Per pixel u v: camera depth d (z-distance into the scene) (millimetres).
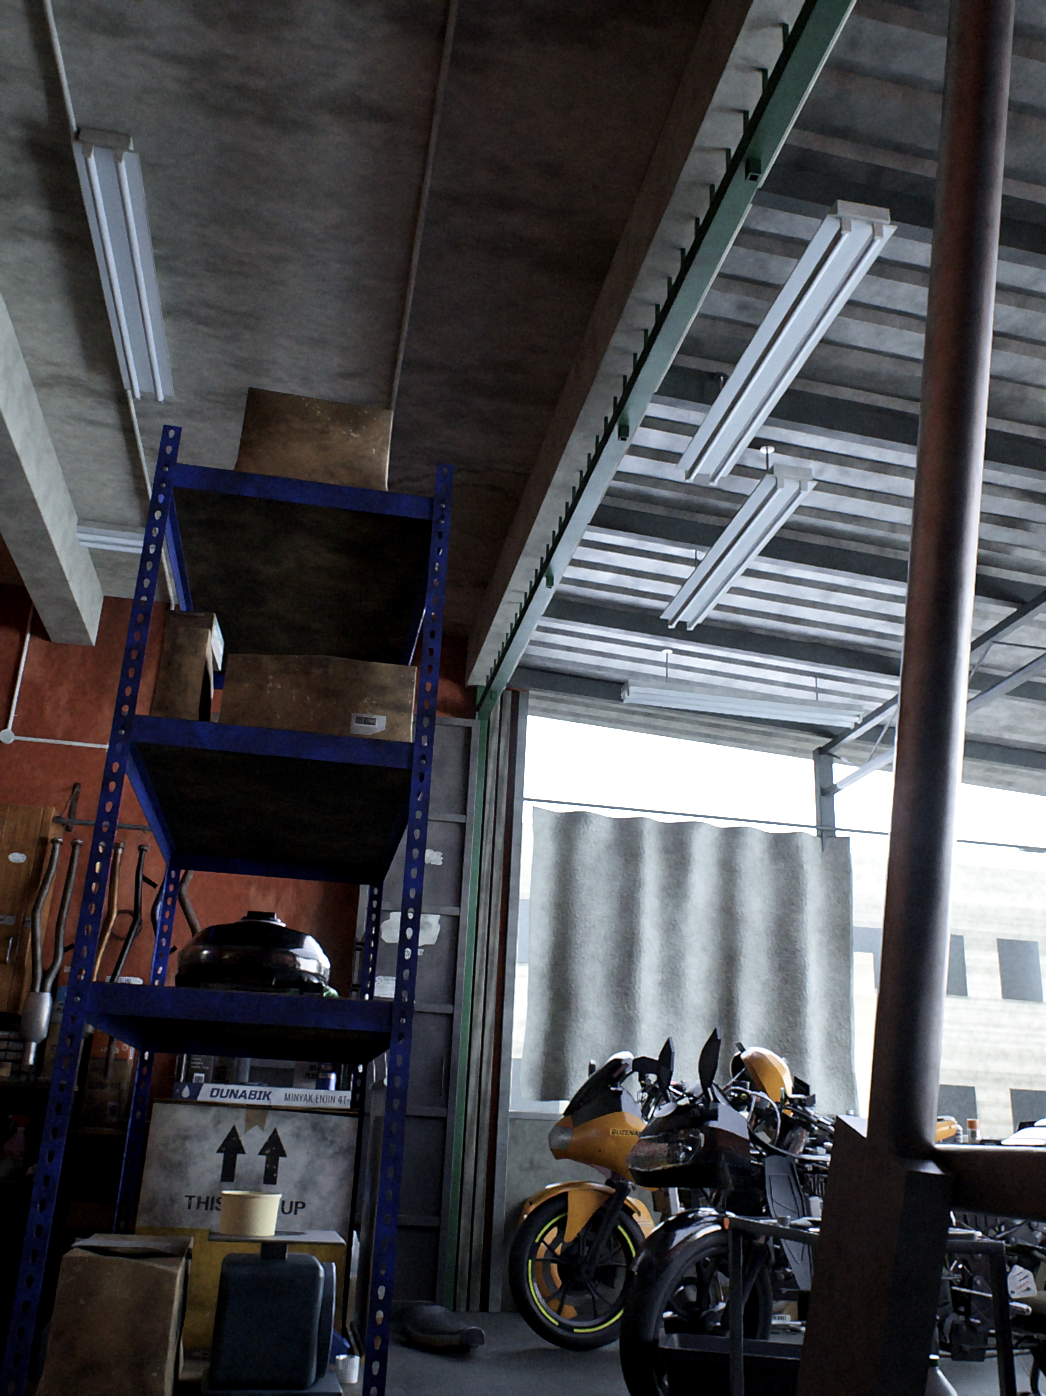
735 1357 2476
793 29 2457
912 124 2948
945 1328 4883
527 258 3789
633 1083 6068
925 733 435
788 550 4909
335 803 2797
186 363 4401
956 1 462
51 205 3669
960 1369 4702
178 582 2934
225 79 3194
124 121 3346
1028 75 2788
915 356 3765
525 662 6440
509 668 5756
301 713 2429
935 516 442
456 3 2925
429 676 2406
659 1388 3354
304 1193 2732
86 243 3821
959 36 458
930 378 451
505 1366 4288
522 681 6504
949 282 449
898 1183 414
